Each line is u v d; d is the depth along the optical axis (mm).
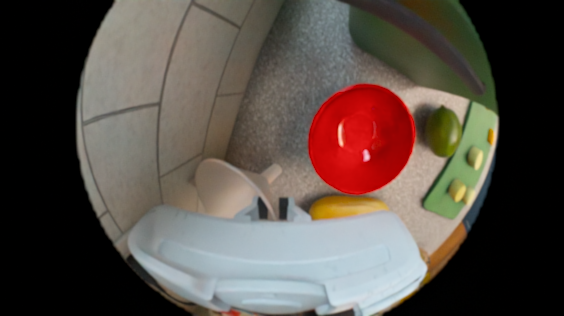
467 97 70
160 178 118
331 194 230
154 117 93
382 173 165
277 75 213
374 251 68
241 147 247
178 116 121
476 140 134
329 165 186
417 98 174
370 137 193
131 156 77
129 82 60
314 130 165
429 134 150
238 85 204
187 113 132
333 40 187
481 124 124
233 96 205
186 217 90
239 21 136
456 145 117
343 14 175
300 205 246
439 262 1024
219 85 164
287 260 68
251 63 208
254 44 189
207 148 194
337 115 192
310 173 230
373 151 190
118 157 64
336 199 206
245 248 75
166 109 104
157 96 90
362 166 190
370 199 197
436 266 1035
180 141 136
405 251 57
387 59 154
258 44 198
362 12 90
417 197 197
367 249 70
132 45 51
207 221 92
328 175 173
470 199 120
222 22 116
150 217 73
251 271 60
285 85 213
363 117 191
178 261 51
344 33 181
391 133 173
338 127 200
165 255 51
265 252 74
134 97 69
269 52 209
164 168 122
